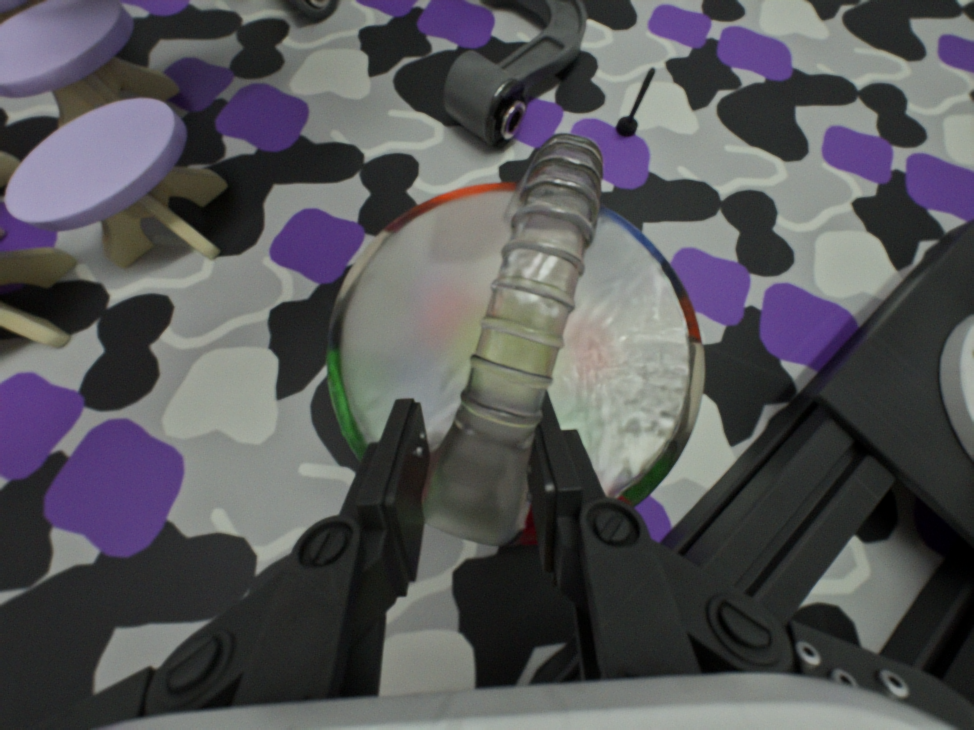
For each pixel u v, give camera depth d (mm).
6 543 182
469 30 316
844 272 251
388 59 301
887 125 297
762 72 312
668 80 305
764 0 344
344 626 51
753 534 159
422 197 258
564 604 182
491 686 171
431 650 174
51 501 189
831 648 51
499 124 250
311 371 216
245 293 230
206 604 177
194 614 176
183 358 215
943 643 169
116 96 241
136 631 173
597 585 53
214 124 273
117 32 225
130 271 232
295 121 276
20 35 217
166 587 179
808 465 169
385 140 274
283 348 219
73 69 216
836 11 343
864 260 254
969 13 349
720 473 205
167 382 211
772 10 340
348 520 67
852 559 194
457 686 170
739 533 159
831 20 338
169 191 225
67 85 233
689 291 242
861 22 339
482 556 188
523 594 183
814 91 307
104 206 186
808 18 338
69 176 187
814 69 316
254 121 275
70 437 199
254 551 185
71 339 217
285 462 199
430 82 294
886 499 204
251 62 295
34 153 191
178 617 175
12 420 201
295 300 230
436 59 303
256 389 211
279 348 219
